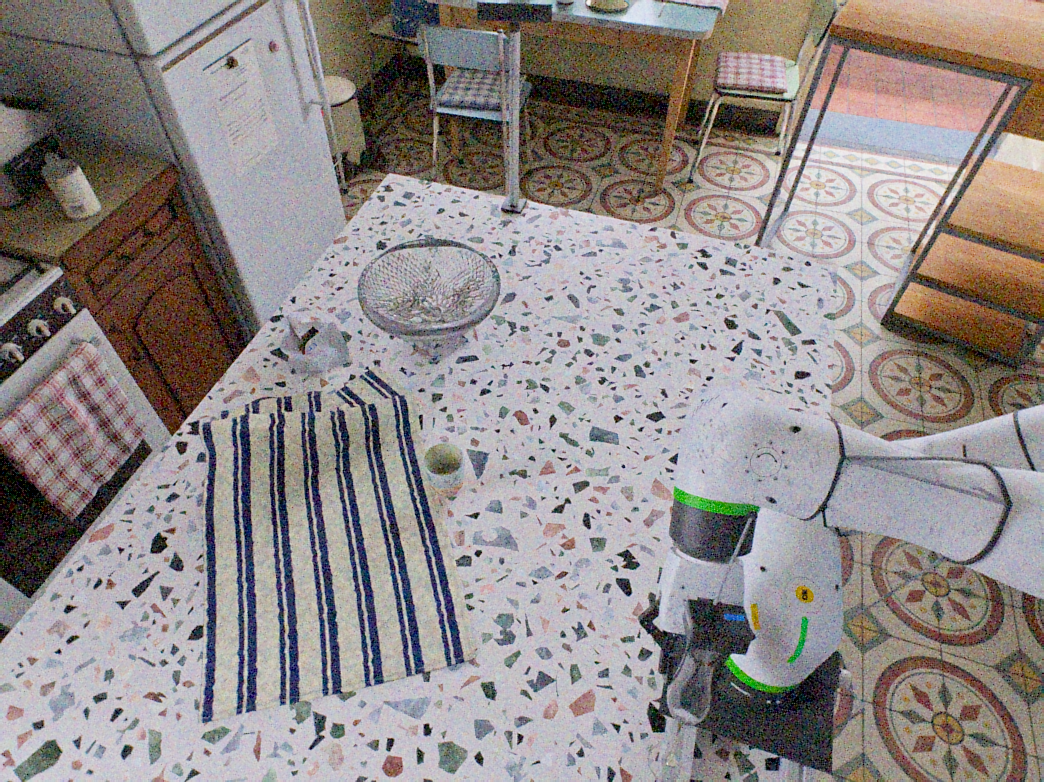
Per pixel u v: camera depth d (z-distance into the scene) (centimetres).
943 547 65.0
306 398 145.5
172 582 119.7
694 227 303.0
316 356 147.3
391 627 114.2
